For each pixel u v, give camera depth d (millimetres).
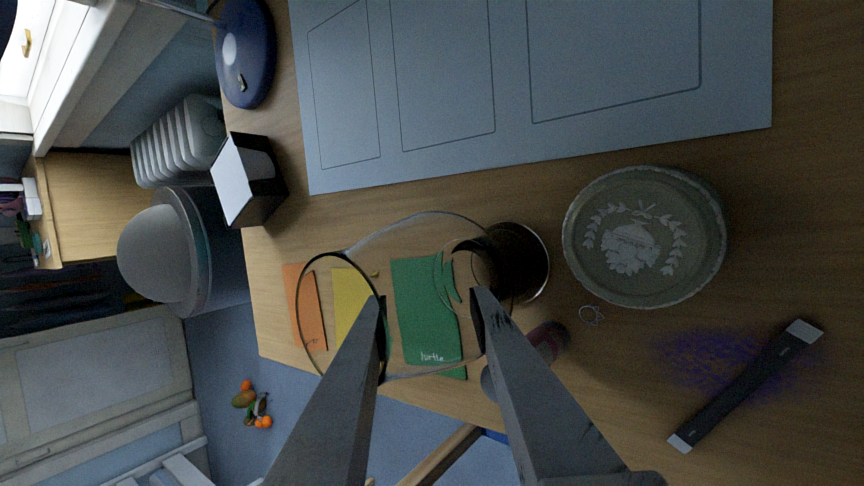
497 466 1231
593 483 79
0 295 2753
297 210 501
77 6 681
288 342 561
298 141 479
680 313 240
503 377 116
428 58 334
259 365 2247
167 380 2903
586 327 279
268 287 578
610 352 270
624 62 240
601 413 280
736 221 216
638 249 200
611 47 243
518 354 126
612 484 78
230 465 2768
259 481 2397
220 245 990
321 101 436
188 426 2969
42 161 1355
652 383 255
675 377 246
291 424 2089
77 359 2512
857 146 184
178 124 974
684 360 242
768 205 207
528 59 278
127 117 1190
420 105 347
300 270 511
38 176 1345
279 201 512
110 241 1501
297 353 549
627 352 263
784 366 211
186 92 1044
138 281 1047
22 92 1186
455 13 311
